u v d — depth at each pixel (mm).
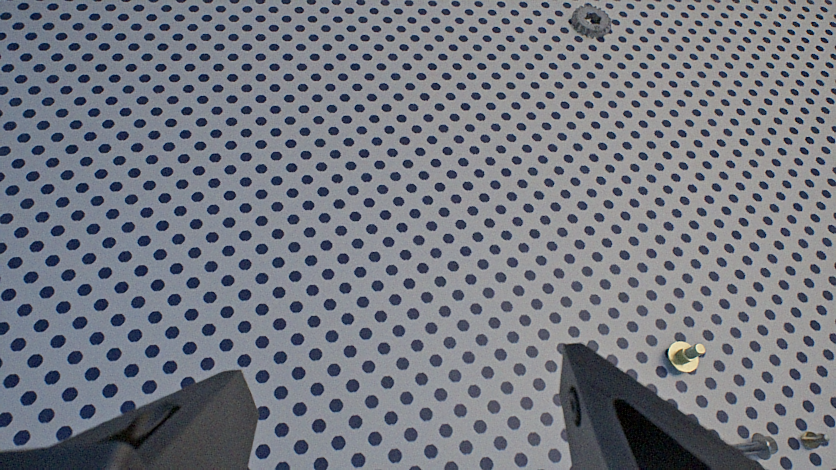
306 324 591
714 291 671
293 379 563
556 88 787
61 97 679
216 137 681
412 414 563
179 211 631
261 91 721
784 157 782
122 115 678
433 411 567
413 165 698
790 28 912
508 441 562
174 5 768
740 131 794
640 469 111
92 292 578
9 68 688
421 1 833
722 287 675
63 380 536
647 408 105
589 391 109
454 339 603
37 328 555
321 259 626
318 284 612
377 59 770
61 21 731
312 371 569
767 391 621
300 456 532
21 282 573
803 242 720
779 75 857
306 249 629
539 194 702
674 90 815
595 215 699
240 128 691
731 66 853
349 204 662
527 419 575
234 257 614
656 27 872
